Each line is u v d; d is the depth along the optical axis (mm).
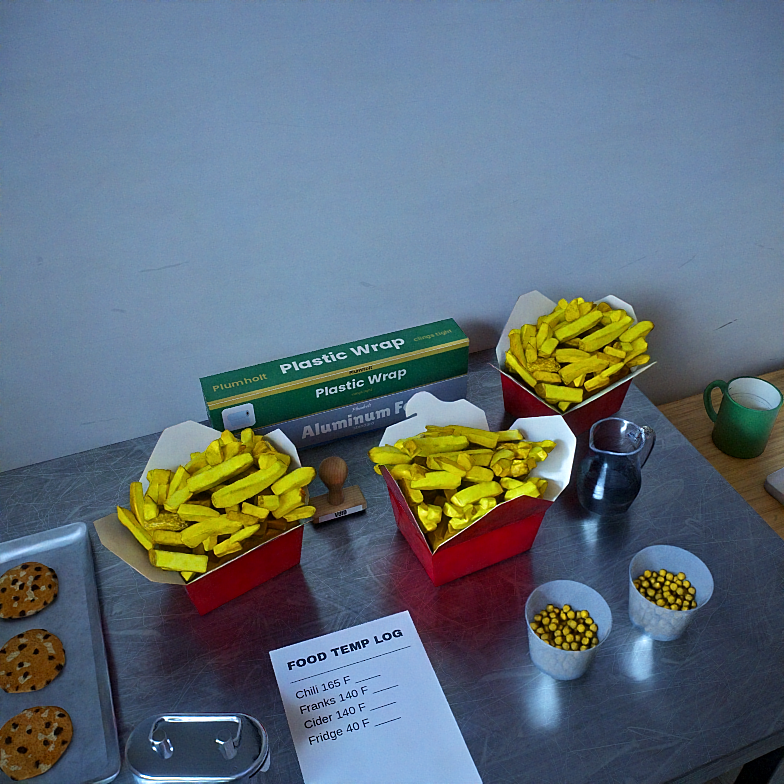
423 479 776
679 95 1007
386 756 701
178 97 793
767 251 1240
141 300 909
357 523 904
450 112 909
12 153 767
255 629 801
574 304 963
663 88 993
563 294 1138
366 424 1004
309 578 848
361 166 910
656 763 691
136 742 634
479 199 993
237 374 941
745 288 1273
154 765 620
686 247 1171
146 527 765
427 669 765
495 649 780
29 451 973
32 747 697
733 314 1300
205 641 791
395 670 765
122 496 940
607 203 1069
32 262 838
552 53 911
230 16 766
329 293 996
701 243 1178
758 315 1326
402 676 760
